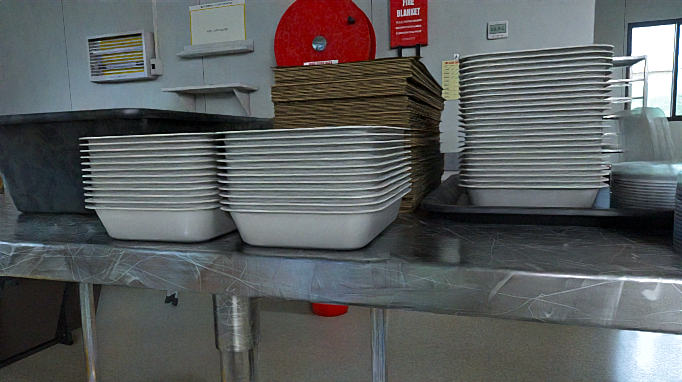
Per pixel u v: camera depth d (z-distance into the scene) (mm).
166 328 2535
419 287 347
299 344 2289
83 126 587
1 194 950
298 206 381
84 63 3293
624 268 315
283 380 1947
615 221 444
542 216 461
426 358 2106
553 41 2360
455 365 2033
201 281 408
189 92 2938
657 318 301
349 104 579
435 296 344
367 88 563
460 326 2451
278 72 604
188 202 408
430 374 1962
